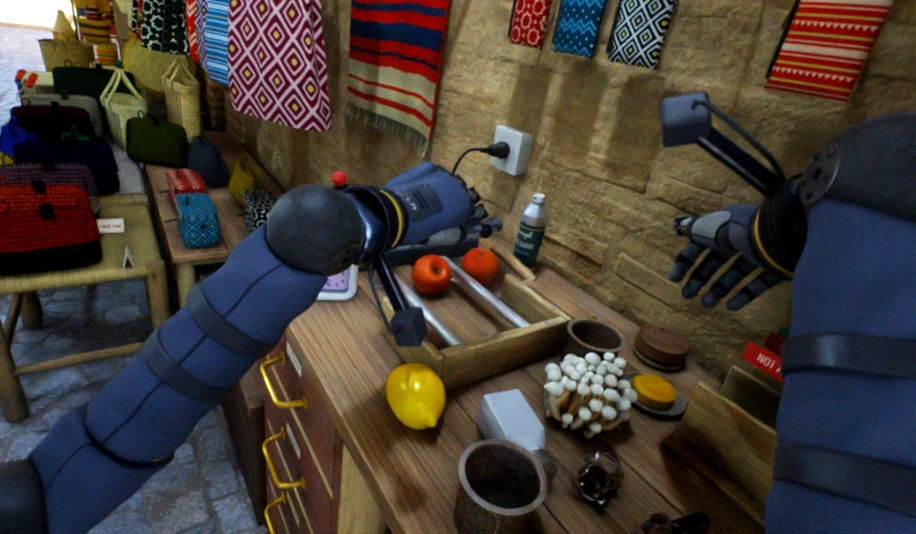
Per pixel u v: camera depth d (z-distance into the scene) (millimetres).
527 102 969
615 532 450
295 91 1240
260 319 345
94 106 2292
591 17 734
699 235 385
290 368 749
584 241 896
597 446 545
